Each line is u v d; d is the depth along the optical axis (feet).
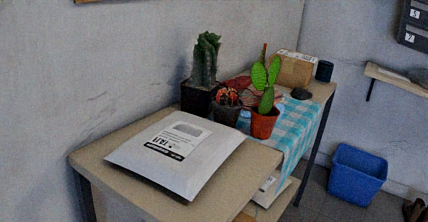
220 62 3.804
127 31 2.309
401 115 5.728
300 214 5.568
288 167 2.905
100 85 2.259
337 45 6.091
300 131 2.949
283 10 5.153
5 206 1.736
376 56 5.677
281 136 2.801
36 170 1.935
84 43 1.988
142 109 2.806
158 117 2.867
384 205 5.913
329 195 6.160
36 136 1.864
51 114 1.931
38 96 1.790
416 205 5.083
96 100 2.273
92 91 2.207
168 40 2.791
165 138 2.226
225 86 3.457
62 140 2.088
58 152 2.083
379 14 5.337
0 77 1.489
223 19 3.512
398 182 6.172
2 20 1.377
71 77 1.990
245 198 1.994
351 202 5.935
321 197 6.082
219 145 2.290
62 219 2.289
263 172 2.270
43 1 1.576
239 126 2.888
